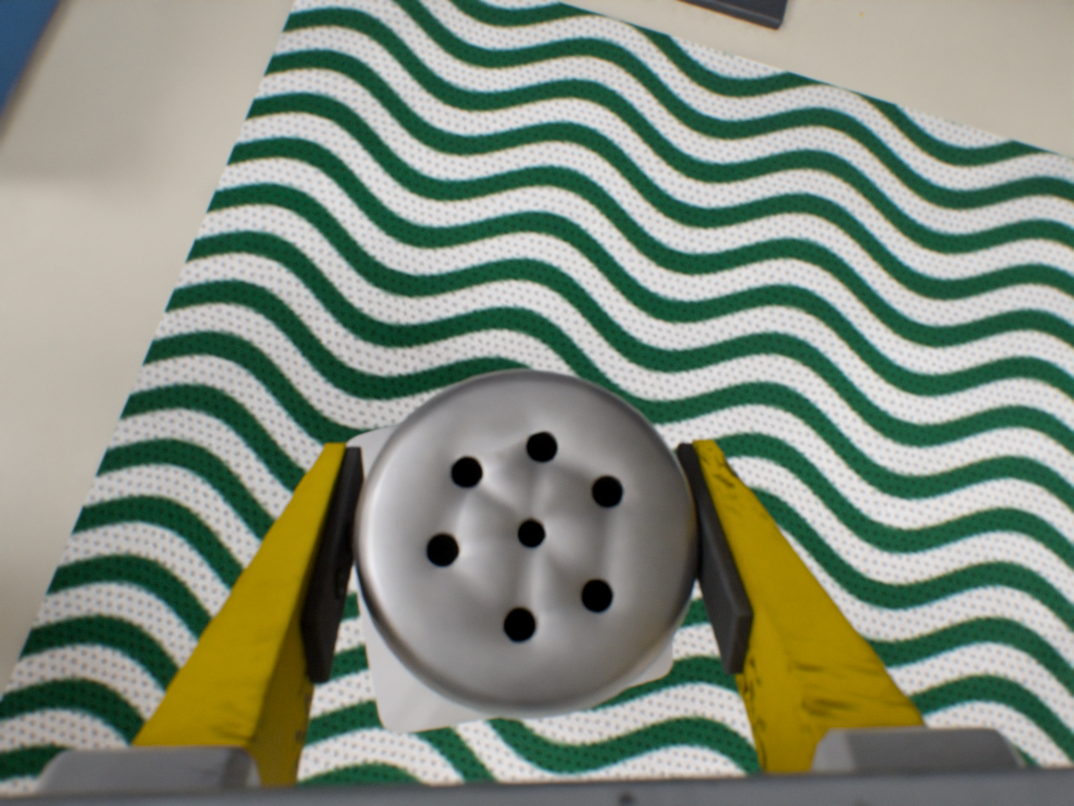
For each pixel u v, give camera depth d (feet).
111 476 0.613
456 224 0.686
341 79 0.708
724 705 0.614
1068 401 0.699
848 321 0.698
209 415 0.630
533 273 0.682
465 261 0.679
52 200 0.664
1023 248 0.731
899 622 0.641
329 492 0.332
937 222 0.729
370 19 0.725
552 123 0.717
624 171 0.712
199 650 0.254
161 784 0.203
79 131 0.680
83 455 0.620
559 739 0.598
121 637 0.587
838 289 0.704
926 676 0.633
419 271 0.673
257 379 0.640
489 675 0.303
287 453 0.629
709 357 0.679
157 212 0.670
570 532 0.318
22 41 0.639
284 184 0.681
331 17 0.722
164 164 0.680
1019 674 0.640
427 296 0.669
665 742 0.604
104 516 0.606
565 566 0.315
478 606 0.309
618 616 0.312
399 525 0.313
